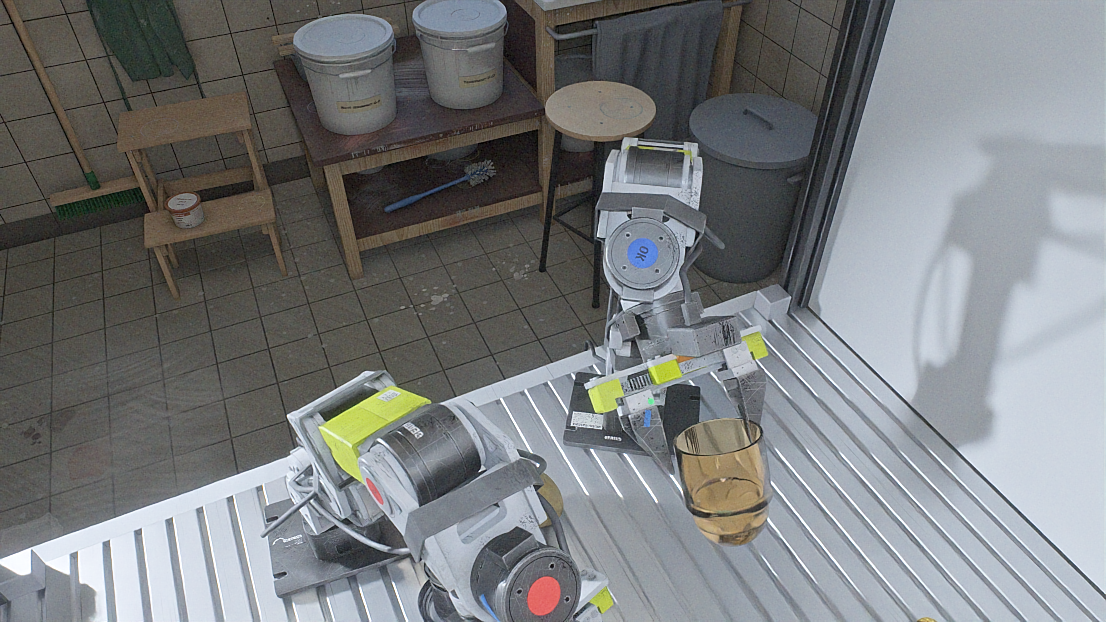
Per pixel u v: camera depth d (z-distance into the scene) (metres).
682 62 2.554
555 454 1.062
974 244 0.936
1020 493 0.986
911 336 1.079
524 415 1.110
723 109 2.482
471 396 1.139
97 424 2.238
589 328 2.517
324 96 2.328
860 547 0.960
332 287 2.660
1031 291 0.884
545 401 1.129
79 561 0.946
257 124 2.917
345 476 0.665
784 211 2.467
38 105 2.564
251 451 2.171
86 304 2.600
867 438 1.080
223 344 2.467
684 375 0.689
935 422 1.087
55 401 2.298
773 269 2.691
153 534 0.973
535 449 1.068
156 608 0.904
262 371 2.385
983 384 0.989
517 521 0.521
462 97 2.490
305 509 0.872
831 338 1.219
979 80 0.863
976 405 1.010
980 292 0.950
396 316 2.558
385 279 2.689
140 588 0.922
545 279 2.689
